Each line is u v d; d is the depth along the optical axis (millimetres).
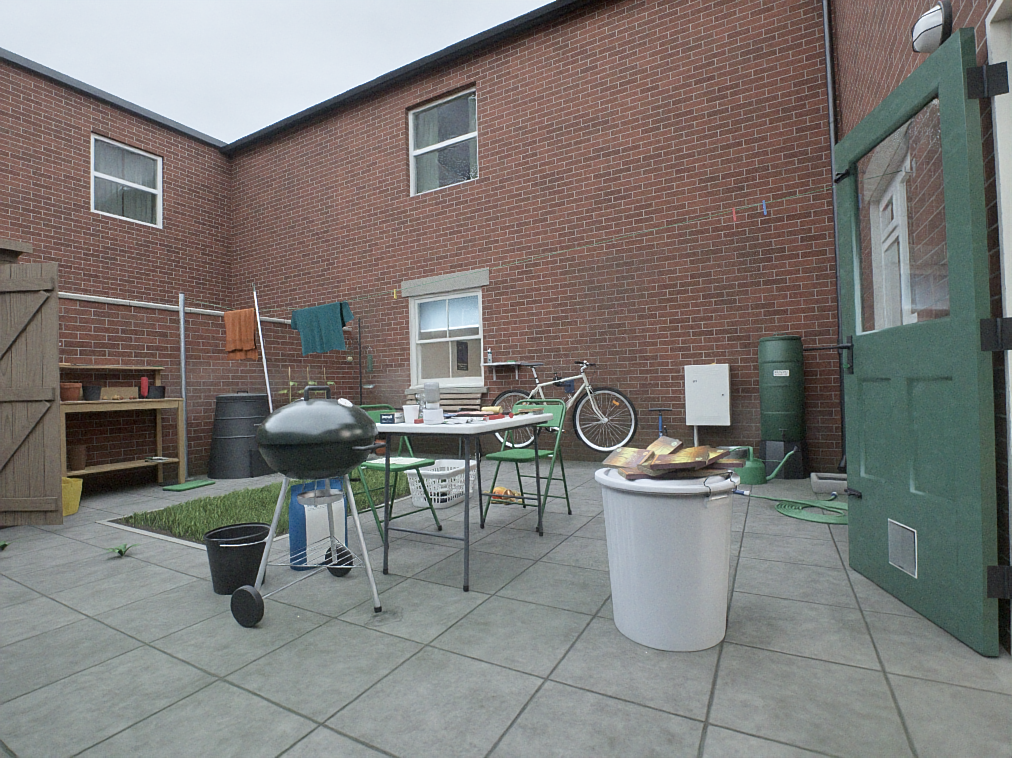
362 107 7289
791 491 3812
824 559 2346
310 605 2002
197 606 2008
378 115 7136
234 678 1488
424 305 7106
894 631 1650
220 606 2005
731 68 4878
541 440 5906
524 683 1435
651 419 5282
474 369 10431
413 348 6894
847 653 1529
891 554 1908
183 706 1353
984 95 1468
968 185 1477
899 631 1648
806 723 1221
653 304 5266
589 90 5594
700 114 5023
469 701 1358
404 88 6901
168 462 4668
